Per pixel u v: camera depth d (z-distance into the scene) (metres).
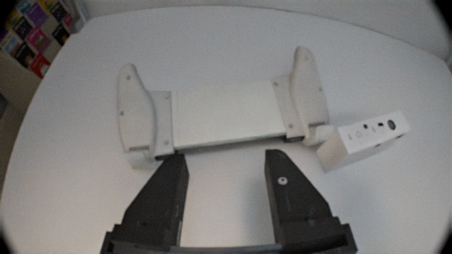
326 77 0.318
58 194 0.224
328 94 0.302
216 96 0.251
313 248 0.107
